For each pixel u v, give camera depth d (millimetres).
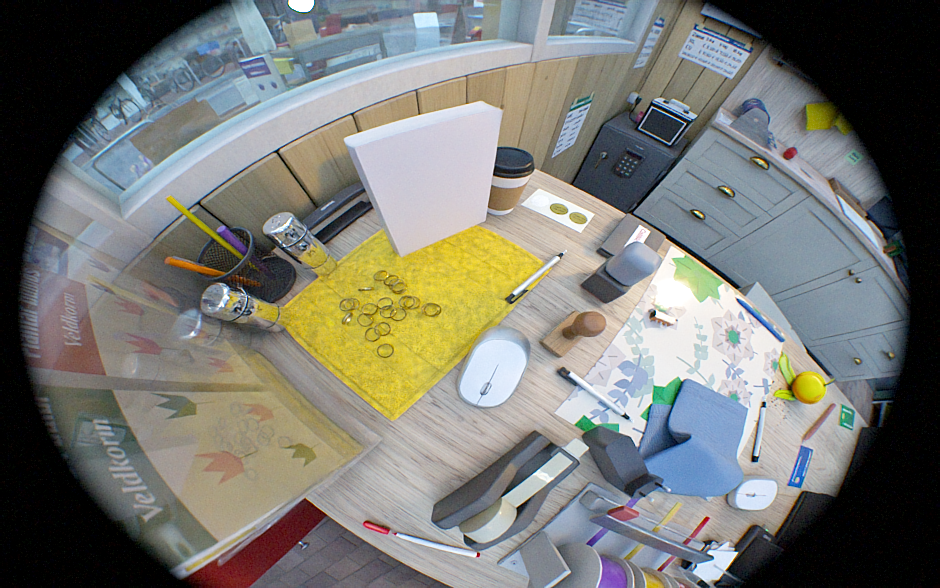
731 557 147
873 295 578
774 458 224
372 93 276
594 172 1368
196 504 59
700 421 249
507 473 211
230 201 254
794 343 297
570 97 643
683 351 294
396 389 273
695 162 909
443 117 173
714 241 1185
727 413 252
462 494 211
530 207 377
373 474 238
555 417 266
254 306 238
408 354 288
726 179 865
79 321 73
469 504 183
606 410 267
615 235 344
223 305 200
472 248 341
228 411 133
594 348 297
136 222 173
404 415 266
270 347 289
